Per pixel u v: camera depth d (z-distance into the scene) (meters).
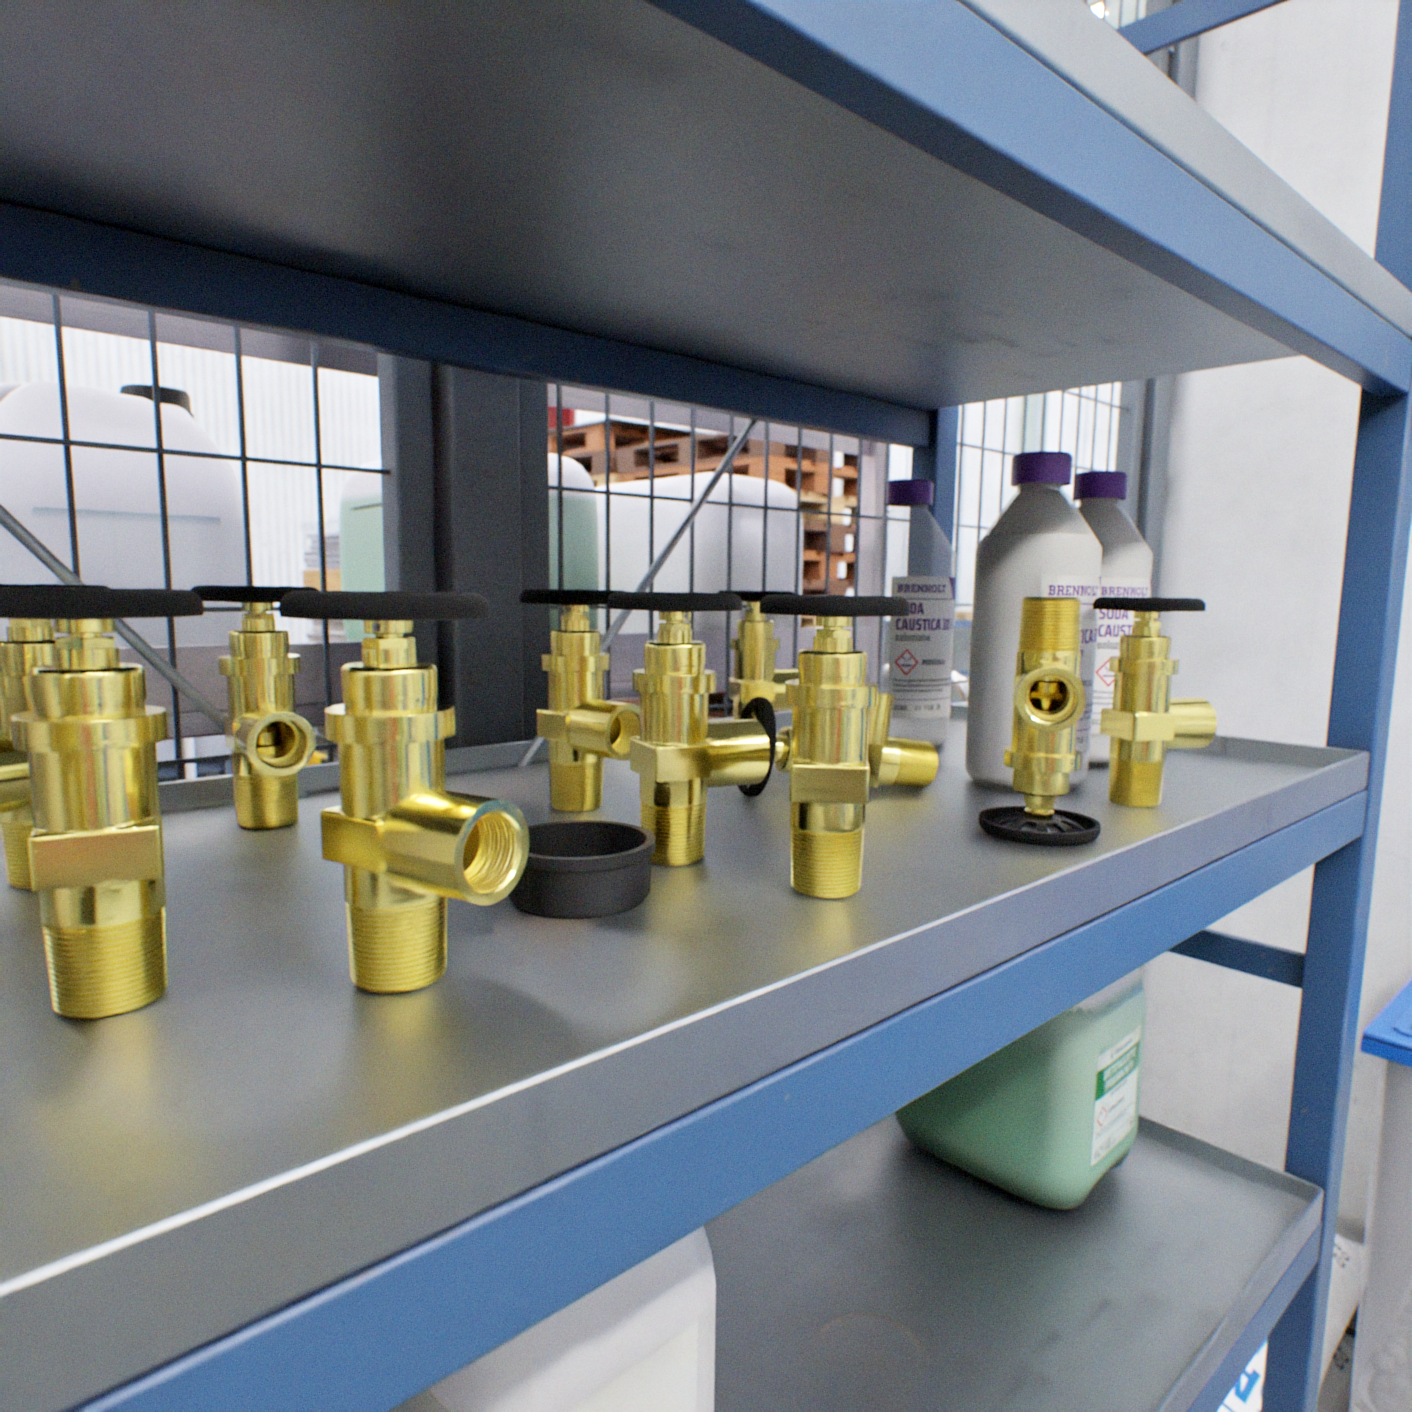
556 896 0.402
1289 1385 0.840
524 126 0.399
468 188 0.463
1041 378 0.861
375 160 0.433
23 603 0.271
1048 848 0.527
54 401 0.712
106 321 0.675
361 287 0.608
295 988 0.333
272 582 7.014
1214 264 0.461
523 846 0.326
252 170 0.446
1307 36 1.377
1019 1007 0.407
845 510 11.276
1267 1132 1.535
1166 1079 1.648
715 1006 0.282
